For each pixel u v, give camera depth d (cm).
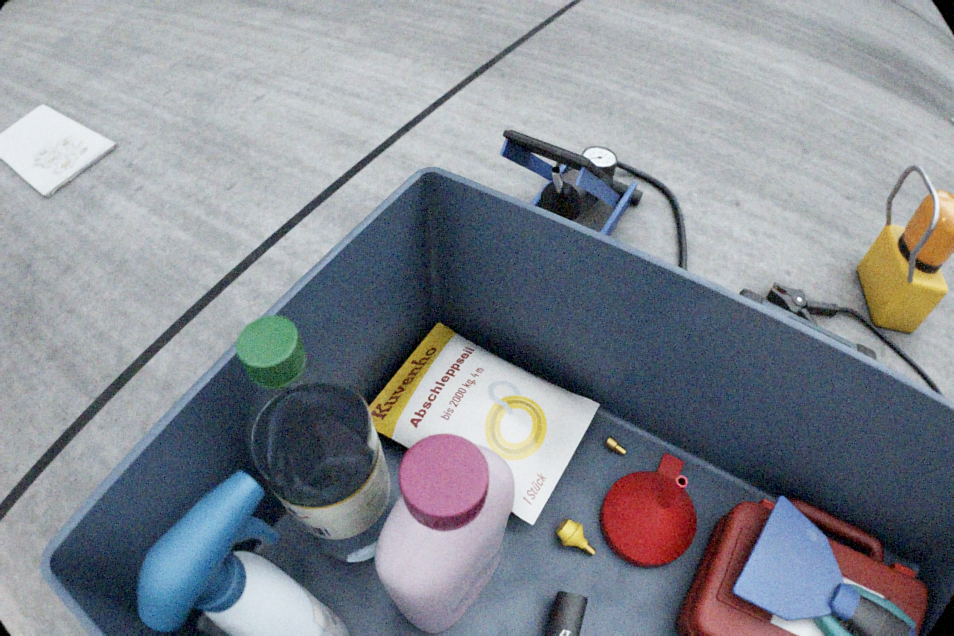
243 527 26.0
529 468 48.9
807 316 63.2
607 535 47.6
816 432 41.9
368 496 37.0
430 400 52.0
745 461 49.7
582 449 54.2
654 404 51.5
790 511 41.8
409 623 43.9
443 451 28.2
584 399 54.6
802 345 37.2
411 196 45.9
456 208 47.9
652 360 47.5
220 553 24.4
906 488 39.7
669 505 44.3
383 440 54.5
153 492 32.3
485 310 56.1
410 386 53.8
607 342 49.2
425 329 61.2
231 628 28.4
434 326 62.7
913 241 57.2
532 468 49.0
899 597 38.3
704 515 49.8
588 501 50.9
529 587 45.9
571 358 53.8
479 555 33.0
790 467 46.6
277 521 48.8
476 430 49.8
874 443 38.9
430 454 28.1
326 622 34.7
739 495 51.0
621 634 43.3
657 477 49.6
